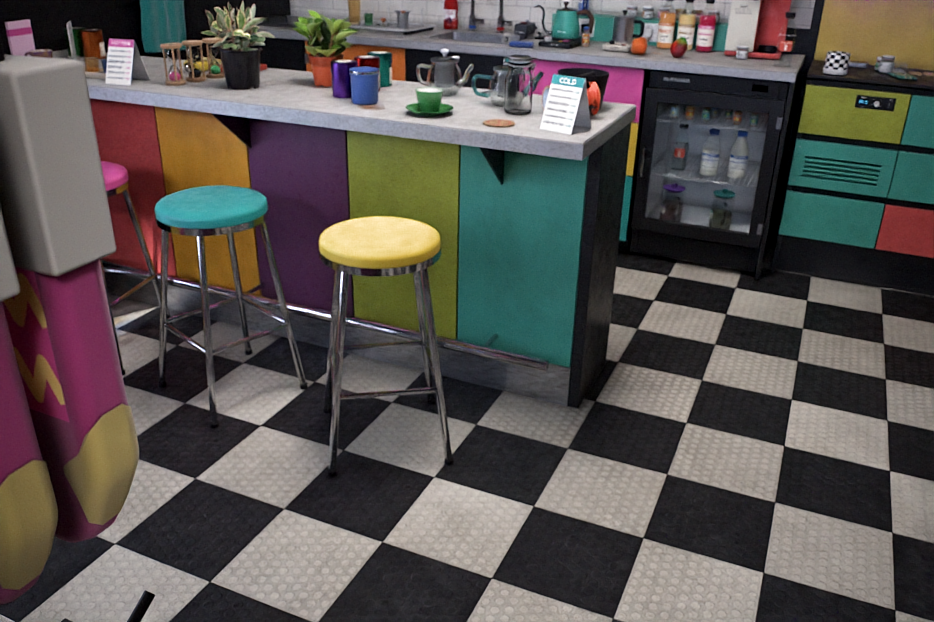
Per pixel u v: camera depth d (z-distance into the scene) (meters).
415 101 2.521
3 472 0.262
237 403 2.638
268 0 4.577
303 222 2.820
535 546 2.058
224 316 3.155
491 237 2.540
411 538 2.075
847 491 2.284
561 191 2.386
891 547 2.075
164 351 2.660
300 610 1.847
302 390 2.721
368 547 2.041
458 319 2.711
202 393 2.688
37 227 0.257
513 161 2.411
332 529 2.099
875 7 3.574
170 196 2.452
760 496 2.258
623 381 2.821
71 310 0.277
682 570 1.989
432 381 2.793
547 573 1.972
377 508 2.179
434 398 2.663
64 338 0.279
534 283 2.541
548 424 2.567
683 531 2.120
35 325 0.280
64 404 0.291
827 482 2.321
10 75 0.237
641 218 3.779
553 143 2.104
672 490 2.276
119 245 3.246
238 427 2.513
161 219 2.351
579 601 1.891
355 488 2.255
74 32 3.189
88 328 0.284
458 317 2.708
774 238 4.141
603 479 2.315
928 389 2.811
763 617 1.855
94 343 0.287
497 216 2.504
